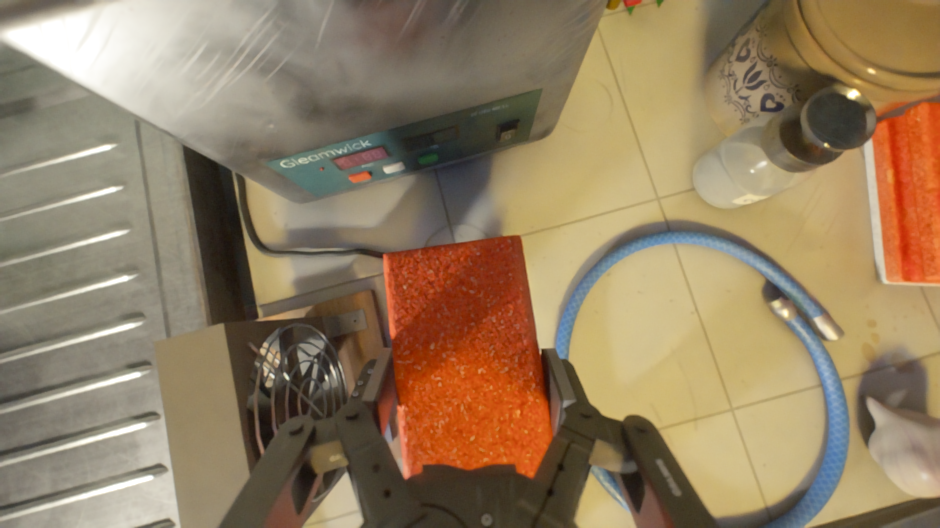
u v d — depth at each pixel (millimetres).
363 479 97
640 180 320
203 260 308
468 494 99
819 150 228
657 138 325
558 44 191
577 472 99
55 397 297
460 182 325
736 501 284
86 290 310
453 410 150
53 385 300
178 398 166
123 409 296
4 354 302
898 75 210
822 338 291
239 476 161
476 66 191
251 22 133
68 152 324
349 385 293
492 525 91
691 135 324
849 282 303
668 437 292
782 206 313
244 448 163
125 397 297
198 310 296
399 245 319
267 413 205
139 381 298
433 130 244
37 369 302
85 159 326
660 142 324
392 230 321
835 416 281
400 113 215
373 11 142
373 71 175
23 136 331
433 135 250
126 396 297
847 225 309
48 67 131
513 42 181
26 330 307
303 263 320
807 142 229
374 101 197
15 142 330
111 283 309
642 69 334
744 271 307
